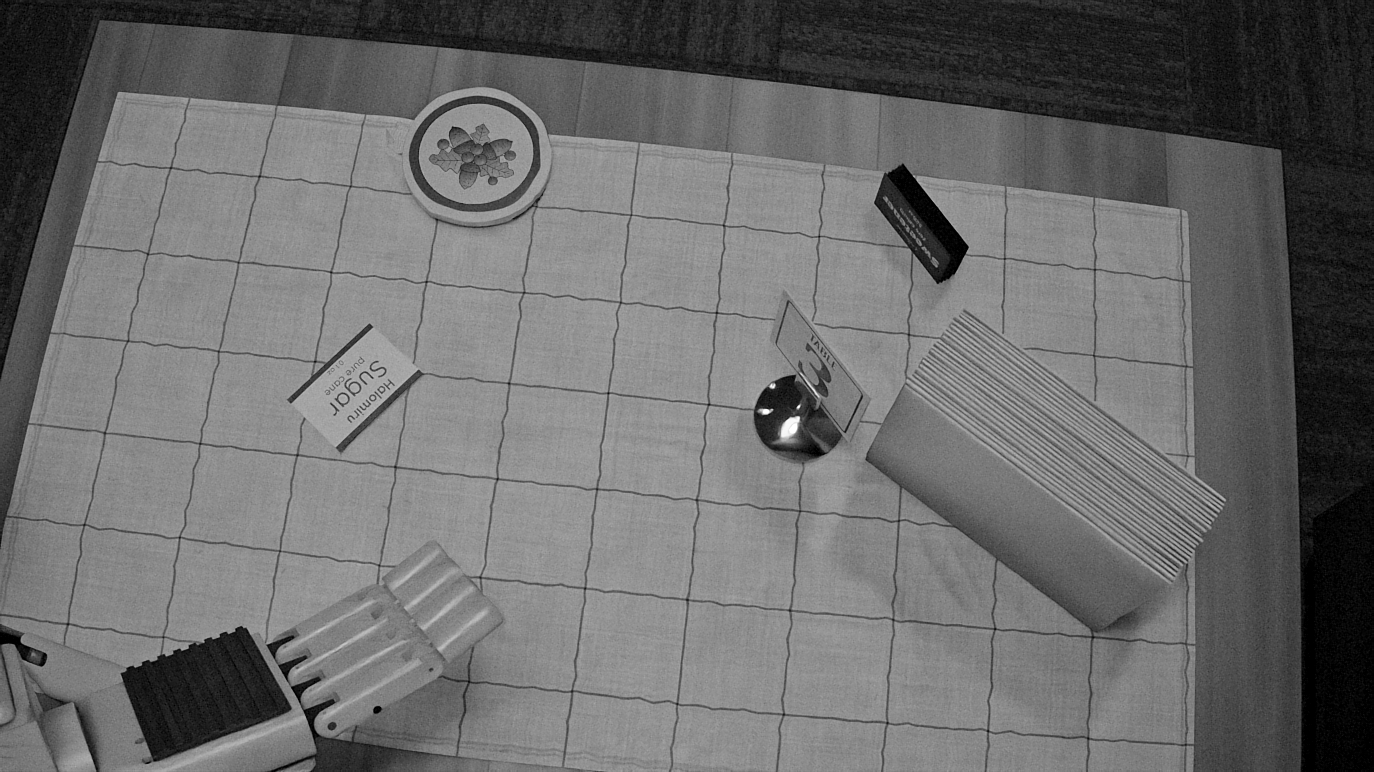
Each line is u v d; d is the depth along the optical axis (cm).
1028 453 74.3
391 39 180.6
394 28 181.2
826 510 85.7
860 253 91.1
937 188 92.9
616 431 86.5
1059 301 90.8
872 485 86.3
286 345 87.3
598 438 86.3
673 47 182.1
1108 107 182.6
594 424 86.6
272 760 58.8
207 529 83.3
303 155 91.5
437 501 84.7
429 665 61.2
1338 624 145.7
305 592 82.6
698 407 87.3
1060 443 74.6
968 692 82.6
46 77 176.9
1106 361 89.6
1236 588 85.4
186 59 93.5
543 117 93.2
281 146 91.7
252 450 85.1
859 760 81.0
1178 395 89.1
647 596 83.4
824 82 181.5
